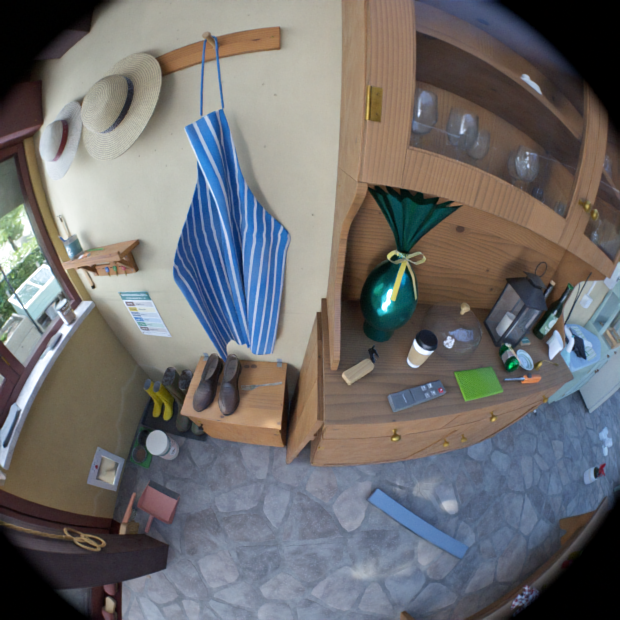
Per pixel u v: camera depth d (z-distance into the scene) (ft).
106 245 2.038
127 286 2.541
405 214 1.186
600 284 1.614
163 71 0.806
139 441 3.450
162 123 1.210
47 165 0.941
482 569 1.141
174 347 3.464
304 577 1.878
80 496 1.564
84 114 0.656
